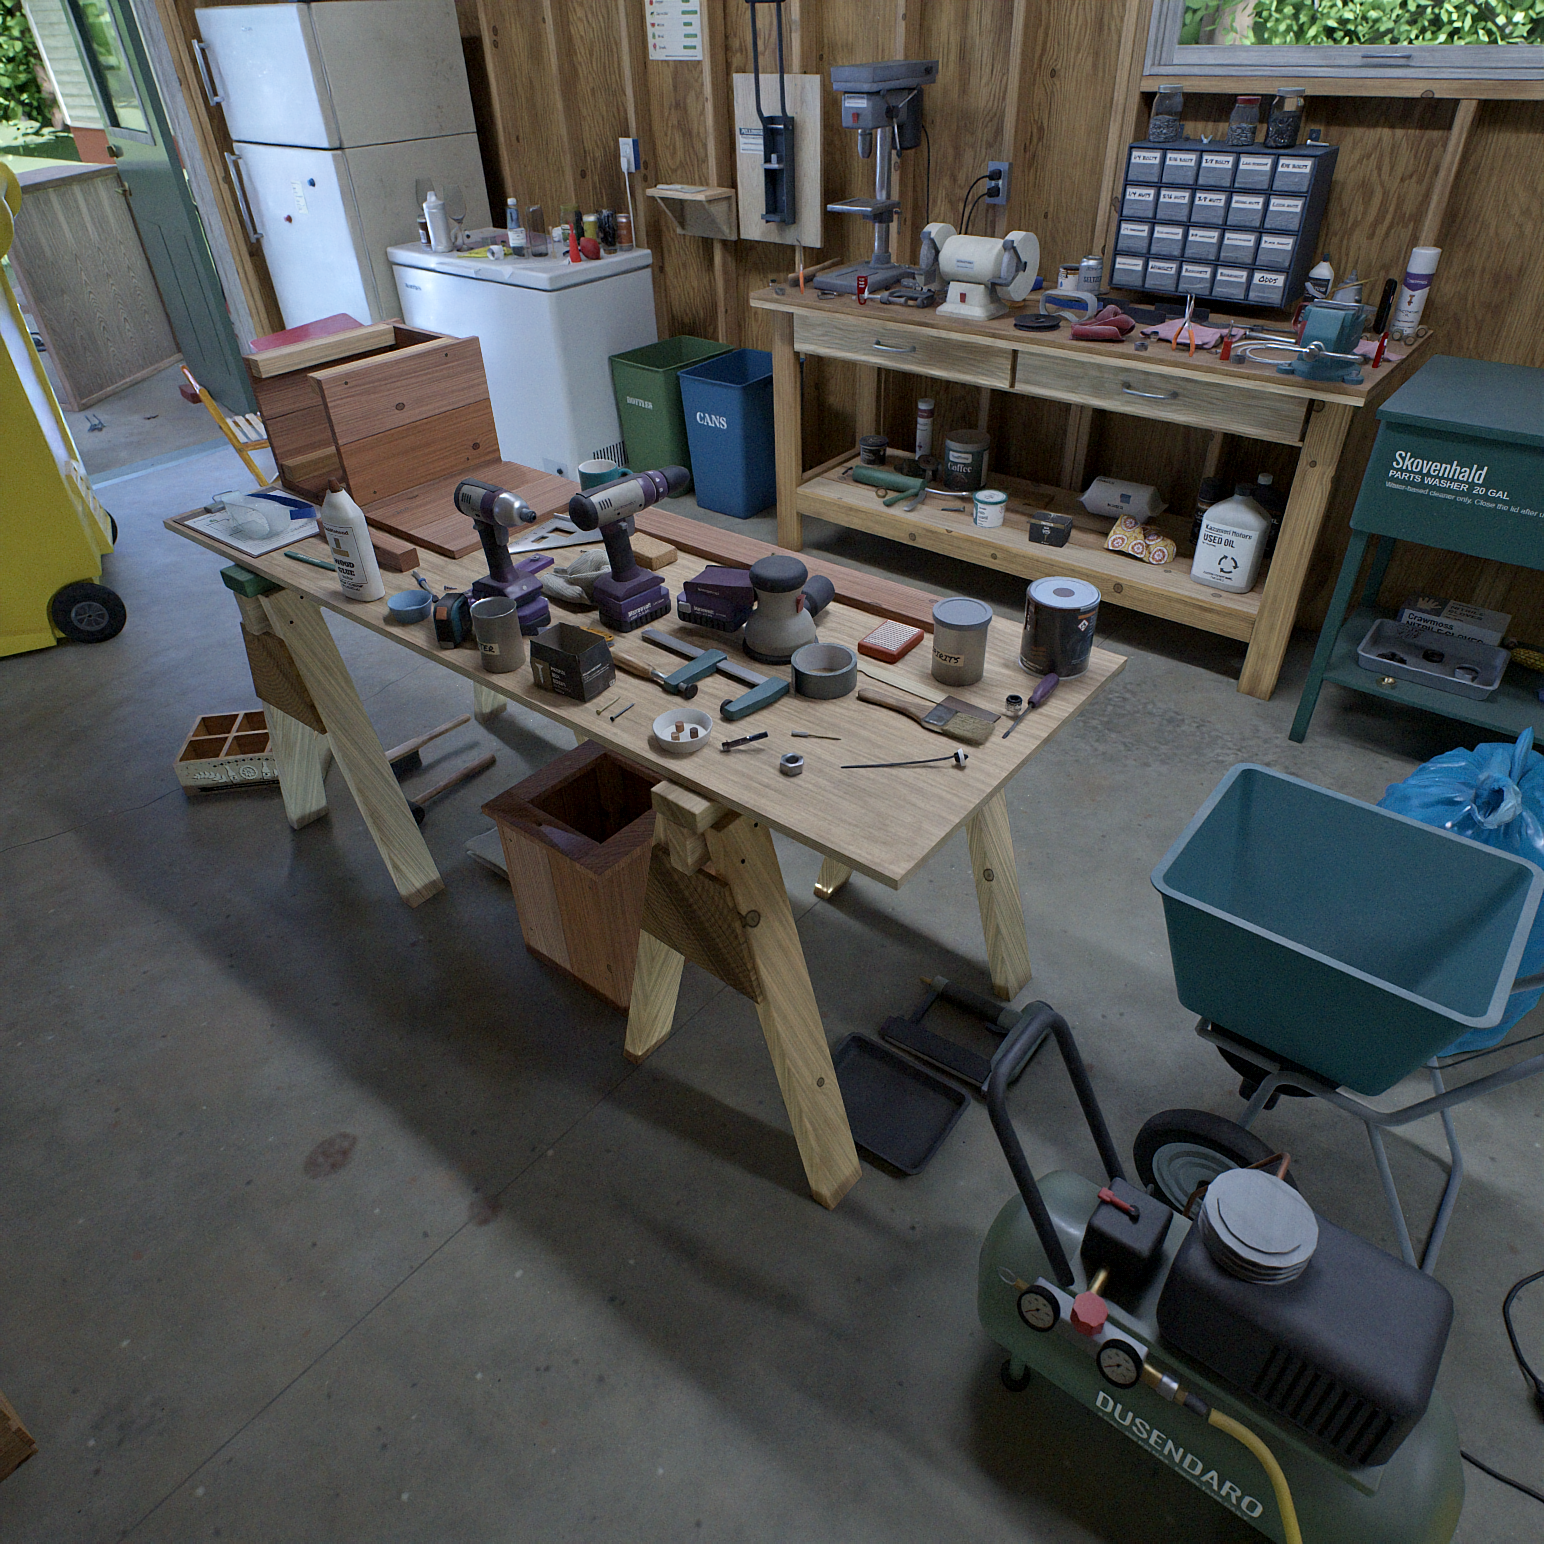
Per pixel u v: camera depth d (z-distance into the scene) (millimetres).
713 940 1553
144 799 2722
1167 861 1531
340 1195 1797
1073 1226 1371
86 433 5140
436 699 3078
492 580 1756
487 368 4250
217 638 3415
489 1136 1884
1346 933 1691
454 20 4238
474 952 2251
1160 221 2896
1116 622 3343
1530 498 2192
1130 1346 1175
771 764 1451
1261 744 2788
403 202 4339
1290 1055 1560
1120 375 2767
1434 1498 1132
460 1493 1432
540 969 2206
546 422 4177
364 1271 1688
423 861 2368
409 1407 1522
